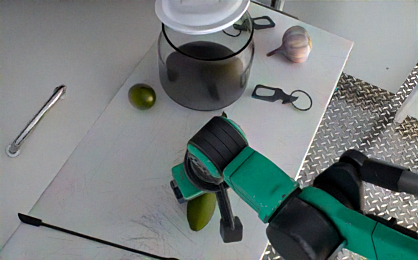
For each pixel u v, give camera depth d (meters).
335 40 0.727
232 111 0.646
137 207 0.565
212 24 0.525
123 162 0.596
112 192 0.573
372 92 1.883
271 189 0.350
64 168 0.587
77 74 0.635
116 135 0.616
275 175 0.354
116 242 0.541
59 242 0.537
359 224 0.319
